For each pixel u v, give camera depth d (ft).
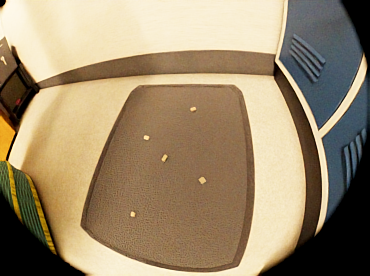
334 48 0.238
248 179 0.671
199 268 0.234
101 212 0.607
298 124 0.774
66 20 1.138
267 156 0.753
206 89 1.346
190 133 1.027
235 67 1.400
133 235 0.486
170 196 0.702
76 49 1.549
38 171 0.826
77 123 1.339
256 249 0.245
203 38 1.244
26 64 1.990
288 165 0.634
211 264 0.249
